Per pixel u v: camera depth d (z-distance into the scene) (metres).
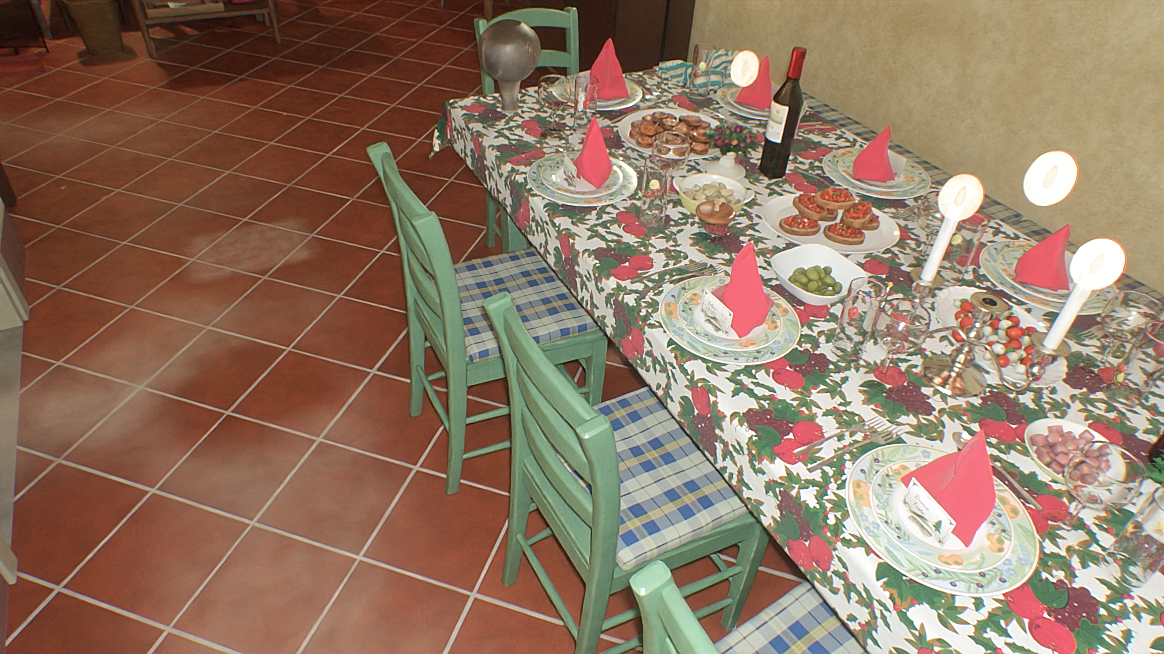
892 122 2.841
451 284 1.637
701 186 1.876
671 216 1.781
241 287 2.728
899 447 1.220
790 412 1.299
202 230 2.998
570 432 1.259
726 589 1.887
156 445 2.149
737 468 1.304
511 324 1.272
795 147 2.101
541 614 1.811
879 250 1.676
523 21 2.545
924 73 2.665
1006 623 1.012
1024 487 1.196
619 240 1.690
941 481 1.097
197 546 1.905
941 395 1.351
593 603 1.420
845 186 1.893
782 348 1.399
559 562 1.922
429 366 2.458
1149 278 2.182
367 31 4.837
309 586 1.836
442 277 1.615
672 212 1.796
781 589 1.894
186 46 4.485
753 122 2.215
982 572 1.055
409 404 2.273
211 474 2.080
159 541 1.911
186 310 2.614
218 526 1.953
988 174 2.547
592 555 1.344
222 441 2.172
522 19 2.539
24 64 4.155
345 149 3.584
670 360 1.413
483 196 3.312
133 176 3.293
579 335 1.914
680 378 1.398
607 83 2.207
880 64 2.821
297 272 2.815
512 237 2.218
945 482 1.085
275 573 1.858
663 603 0.913
